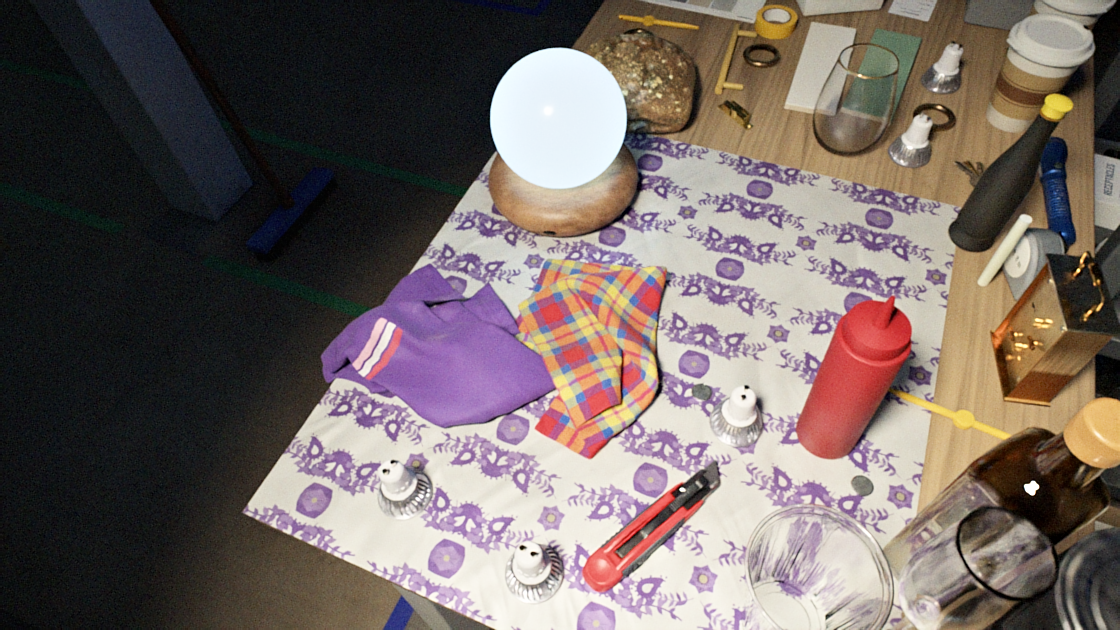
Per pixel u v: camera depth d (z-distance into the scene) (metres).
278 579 1.361
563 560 0.613
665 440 0.674
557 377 0.701
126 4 1.529
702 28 1.072
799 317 0.750
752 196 0.858
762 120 0.940
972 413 0.675
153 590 1.360
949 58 0.925
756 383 0.705
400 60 2.350
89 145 2.174
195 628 1.315
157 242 1.913
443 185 1.983
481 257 0.823
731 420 0.654
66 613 1.342
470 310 0.769
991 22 1.028
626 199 0.827
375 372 0.727
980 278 0.759
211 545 1.407
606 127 0.745
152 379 1.649
